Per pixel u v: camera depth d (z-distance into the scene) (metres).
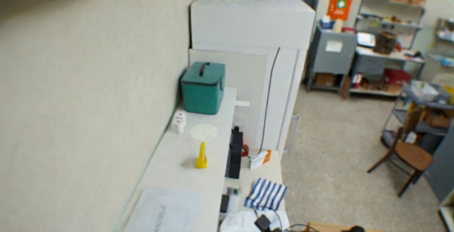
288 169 2.732
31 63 0.342
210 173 0.852
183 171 0.856
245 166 1.553
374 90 4.073
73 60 0.442
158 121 0.961
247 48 1.299
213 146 0.973
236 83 1.401
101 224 0.588
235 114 1.463
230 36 1.272
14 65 0.310
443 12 3.483
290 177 2.632
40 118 0.373
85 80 0.487
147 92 0.824
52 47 0.383
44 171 0.389
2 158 0.301
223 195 1.268
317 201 2.367
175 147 0.962
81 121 0.486
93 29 0.492
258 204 1.301
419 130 2.588
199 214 0.714
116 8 0.570
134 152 0.763
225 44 1.302
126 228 0.644
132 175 0.762
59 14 0.387
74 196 0.476
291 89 1.413
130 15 0.646
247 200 1.322
